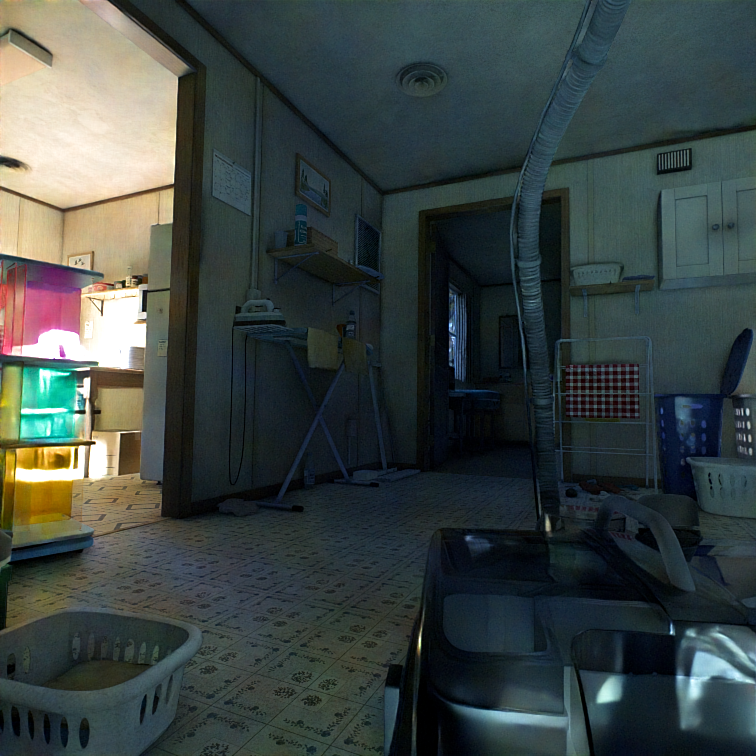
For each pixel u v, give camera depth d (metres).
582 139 3.378
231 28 2.428
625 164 3.487
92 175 4.015
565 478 3.516
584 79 0.590
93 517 2.225
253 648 1.046
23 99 3.020
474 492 3.033
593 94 2.895
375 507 2.536
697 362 3.241
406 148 3.528
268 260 2.822
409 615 1.223
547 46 2.518
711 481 2.813
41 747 0.668
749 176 3.184
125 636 0.880
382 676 0.944
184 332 2.267
